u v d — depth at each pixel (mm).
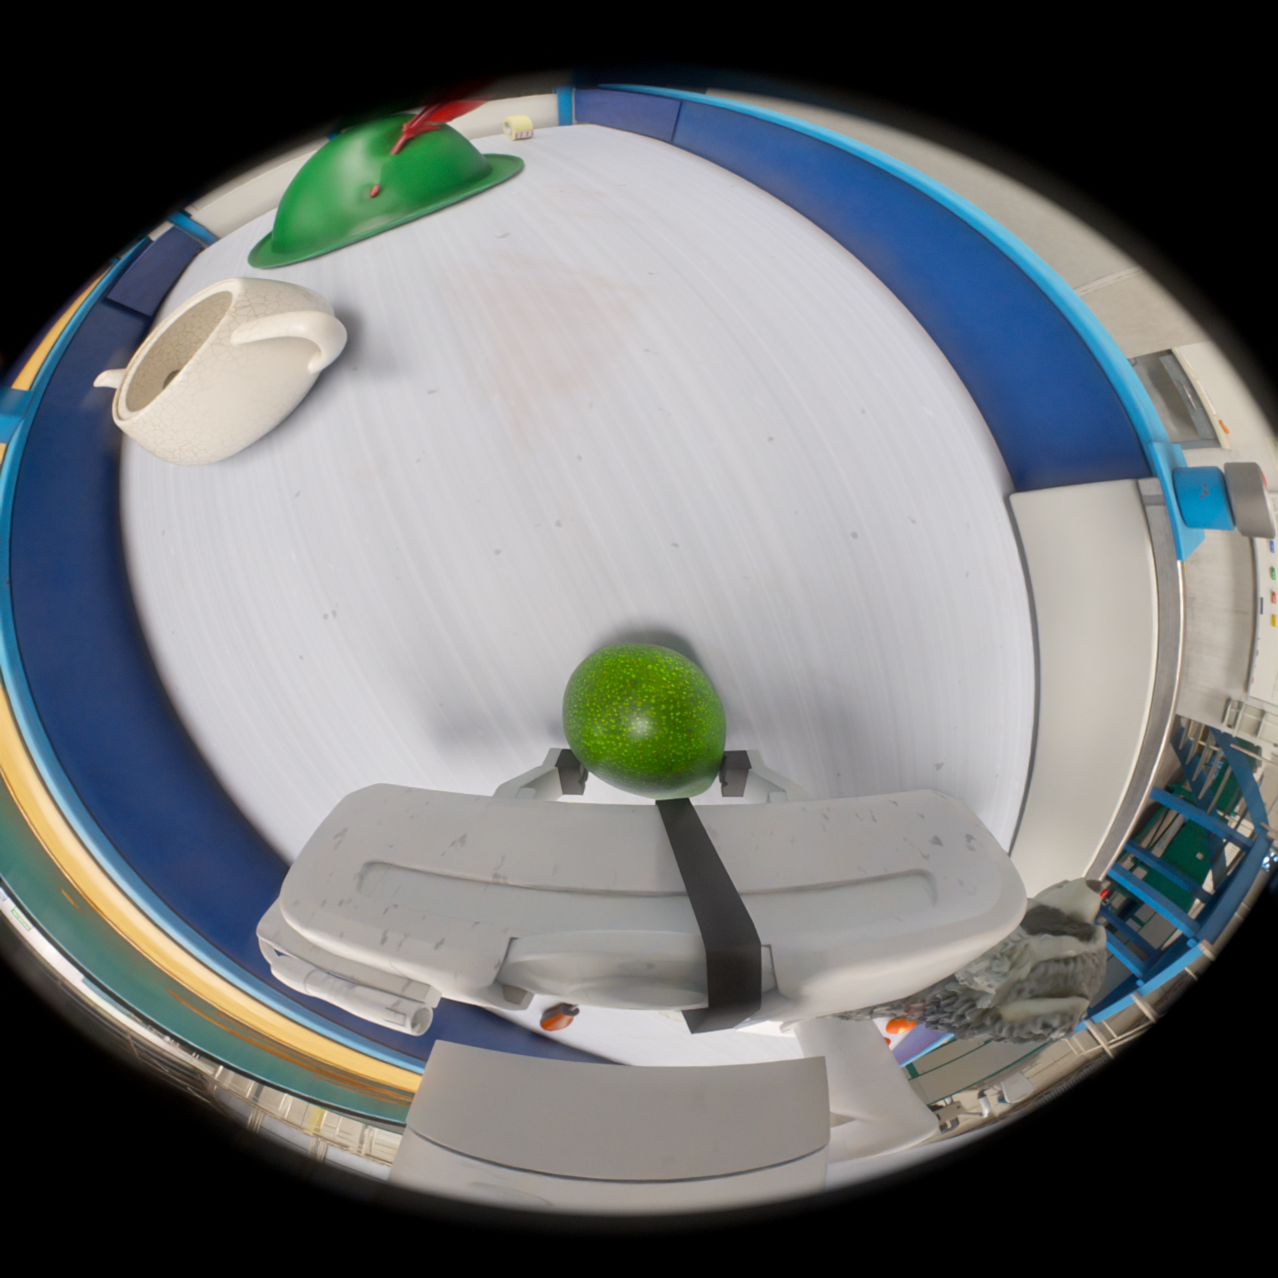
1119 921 932
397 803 114
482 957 61
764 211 110
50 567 83
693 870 81
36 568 71
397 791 121
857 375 150
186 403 77
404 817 108
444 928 69
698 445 159
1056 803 177
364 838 96
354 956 59
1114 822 119
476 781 189
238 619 165
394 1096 169
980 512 168
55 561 87
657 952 55
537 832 105
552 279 131
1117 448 80
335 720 180
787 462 161
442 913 75
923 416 155
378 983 56
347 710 179
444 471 157
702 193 104
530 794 133
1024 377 106
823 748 193
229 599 162
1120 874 816
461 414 150
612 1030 276
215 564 157
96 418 87
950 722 195
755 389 152
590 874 90
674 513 165
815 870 85
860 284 131
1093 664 139
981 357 122
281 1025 116
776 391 153
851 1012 117
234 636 167
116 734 123
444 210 100
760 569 172
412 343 138
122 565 150
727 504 165
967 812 92
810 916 72
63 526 89
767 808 112
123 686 140
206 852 149
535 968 61
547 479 160
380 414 147
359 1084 157
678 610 175
